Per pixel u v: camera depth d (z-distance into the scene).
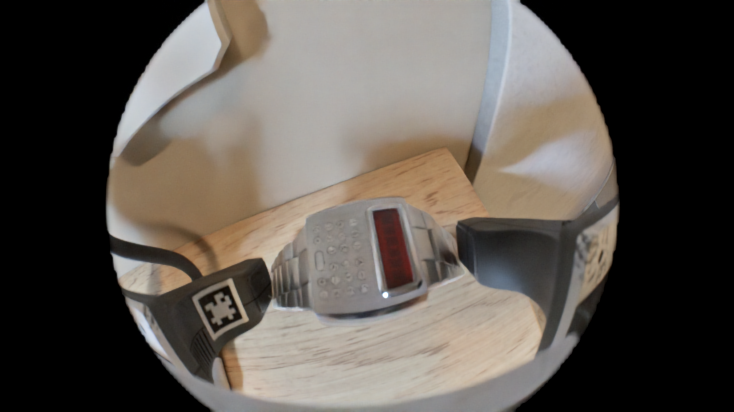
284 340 0.117
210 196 0.131
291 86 0.097
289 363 0.111
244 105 0.095
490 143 0.151
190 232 0.149
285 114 0.108
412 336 0.111
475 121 0.152
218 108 0.091
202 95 0.082
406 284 0.076
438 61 0.106
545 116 0.143
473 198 0.141
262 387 0.104
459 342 0.105
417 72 0.110
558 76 0.108
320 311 0.077
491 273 0.081
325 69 0.095
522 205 0.341
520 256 0.072
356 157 0.148
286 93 0.099
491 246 0.079
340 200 0.152
